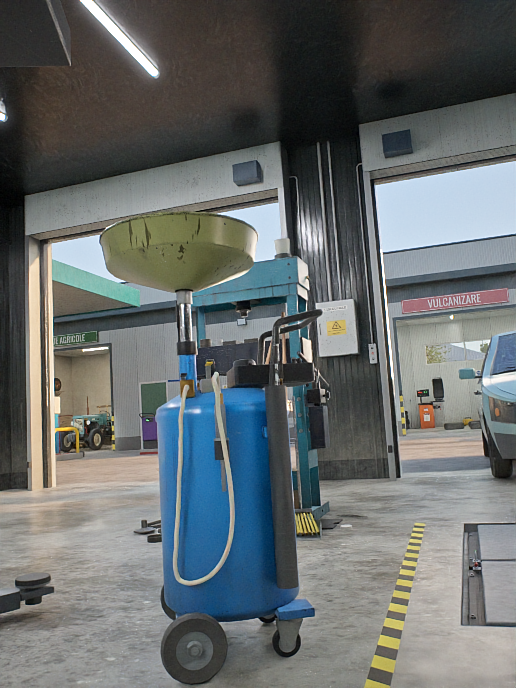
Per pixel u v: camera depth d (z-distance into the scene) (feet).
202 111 19.076
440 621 6.074
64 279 47.061
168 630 4.964
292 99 18.692
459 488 16.206
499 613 6.185
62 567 9.617
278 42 15.793
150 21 14.639
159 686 4.954
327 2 14.355
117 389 64.235
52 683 5.127
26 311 24.206
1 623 6.874
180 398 5.793
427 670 4.935
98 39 15.187
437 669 4.940
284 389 5.529
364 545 9.895
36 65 2.562
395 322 55.645
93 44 15.372
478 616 6.475
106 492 21.031
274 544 5.381
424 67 17.351
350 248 21.145
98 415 72.752
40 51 2.469
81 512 16.143
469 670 4.876
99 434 69.772
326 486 18.743
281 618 5.307
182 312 6.145
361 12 14.789
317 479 13.217
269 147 21.545
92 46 15.451
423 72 17.608
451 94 18.940
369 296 20.761
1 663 5.644
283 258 13.101
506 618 6.022
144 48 15.683
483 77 18.051
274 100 18.686
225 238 6.027
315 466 13.260
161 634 6.217
